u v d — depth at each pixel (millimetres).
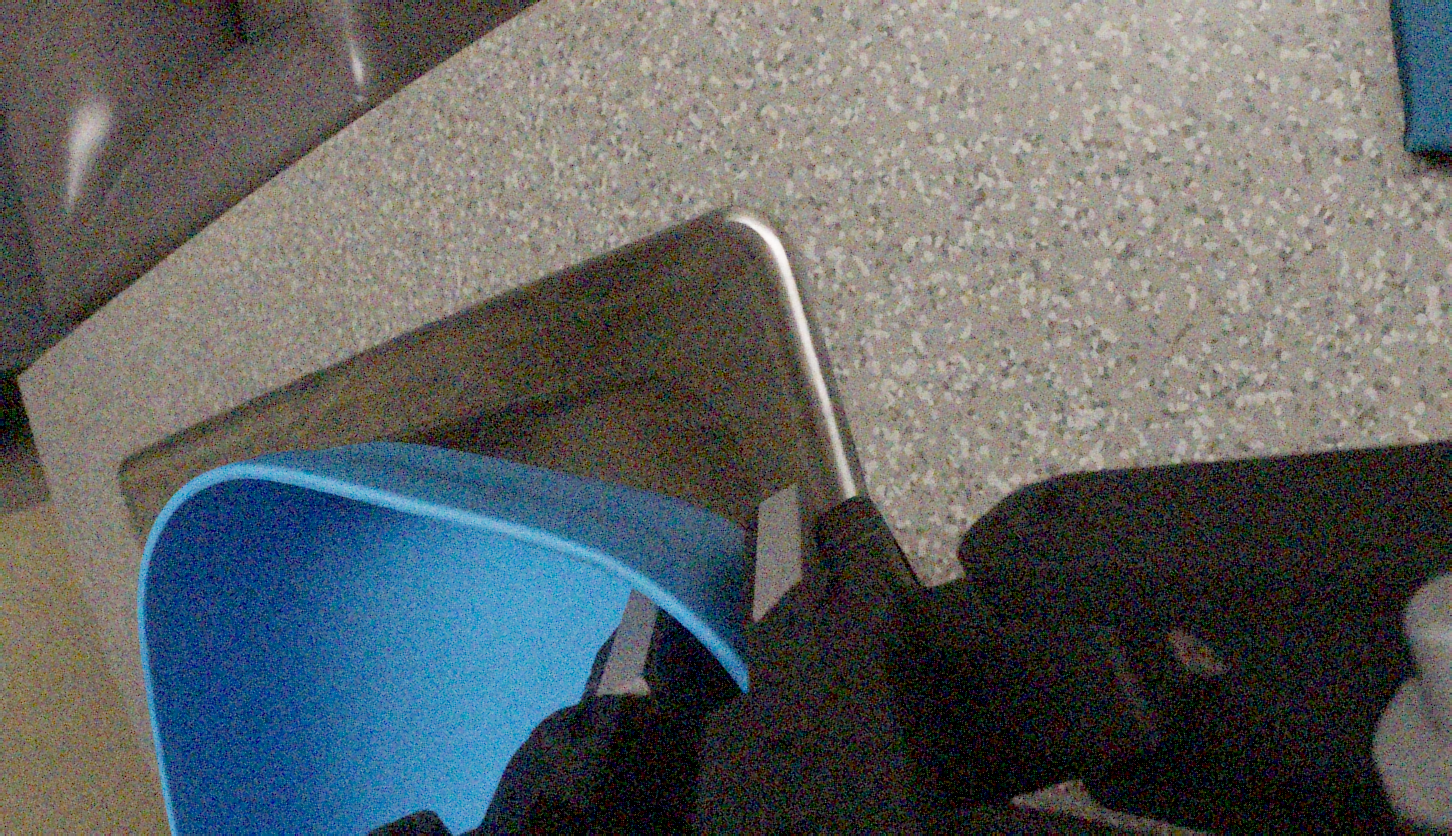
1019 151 290
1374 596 52
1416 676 52
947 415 323
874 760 53
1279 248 257
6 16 1073
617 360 387
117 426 652
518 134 391
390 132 430
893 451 336
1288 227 254
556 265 396
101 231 1018
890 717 56
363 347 474
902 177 312
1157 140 268
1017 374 307
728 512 603
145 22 1101
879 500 343
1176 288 275
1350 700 57
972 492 324
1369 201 241
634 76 356
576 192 382
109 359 637
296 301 496
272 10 1131
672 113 351
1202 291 271
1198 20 253
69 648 1269
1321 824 64
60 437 722
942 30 293
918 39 298
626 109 361
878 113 311
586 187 379
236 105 834
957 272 310
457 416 447
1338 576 53
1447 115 209
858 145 317
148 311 590
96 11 1075
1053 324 297
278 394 518
